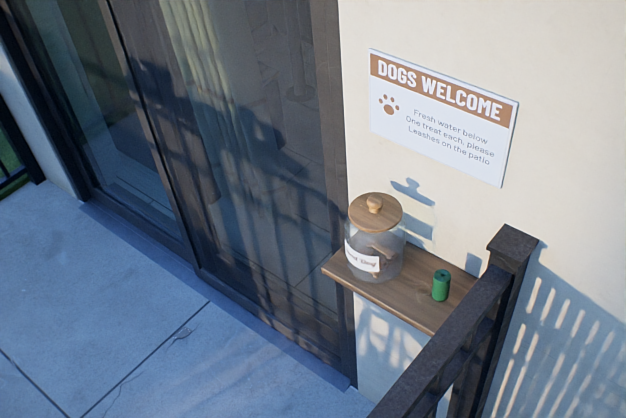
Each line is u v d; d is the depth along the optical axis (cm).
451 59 92.9
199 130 164.7
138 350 220.5
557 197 96.5
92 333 226.8
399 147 113.3
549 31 79.6
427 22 91.4
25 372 217.5
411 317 117.4
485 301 102.9
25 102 236.7
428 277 123.4
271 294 223.4
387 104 107.1
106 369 216.1
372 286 123.0
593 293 104.5
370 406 199.8
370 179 125.2
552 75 83.4
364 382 194.6
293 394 204.7
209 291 235.4
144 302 234.6
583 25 76.0
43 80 224.1
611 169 86.7
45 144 254.0
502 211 106.4
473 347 115.0
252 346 218.3
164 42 147.9
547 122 88.8
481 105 93.9
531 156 94.7
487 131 96.4
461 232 117.2
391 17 95.2
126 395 208.8
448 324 100.5
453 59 92.6
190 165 182.3
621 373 112.7
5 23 209.6
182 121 167.7
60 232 262.6
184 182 203.0
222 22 128.1
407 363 166.8
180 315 229.4
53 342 225.3
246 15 121.8
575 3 74.9
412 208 122.3
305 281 181.8
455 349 97.8
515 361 132.8
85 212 269.5
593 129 84.5
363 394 201.7
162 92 179.5
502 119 93.0
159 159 191.7
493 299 103.3
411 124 106.4
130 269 246.0
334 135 124.5
